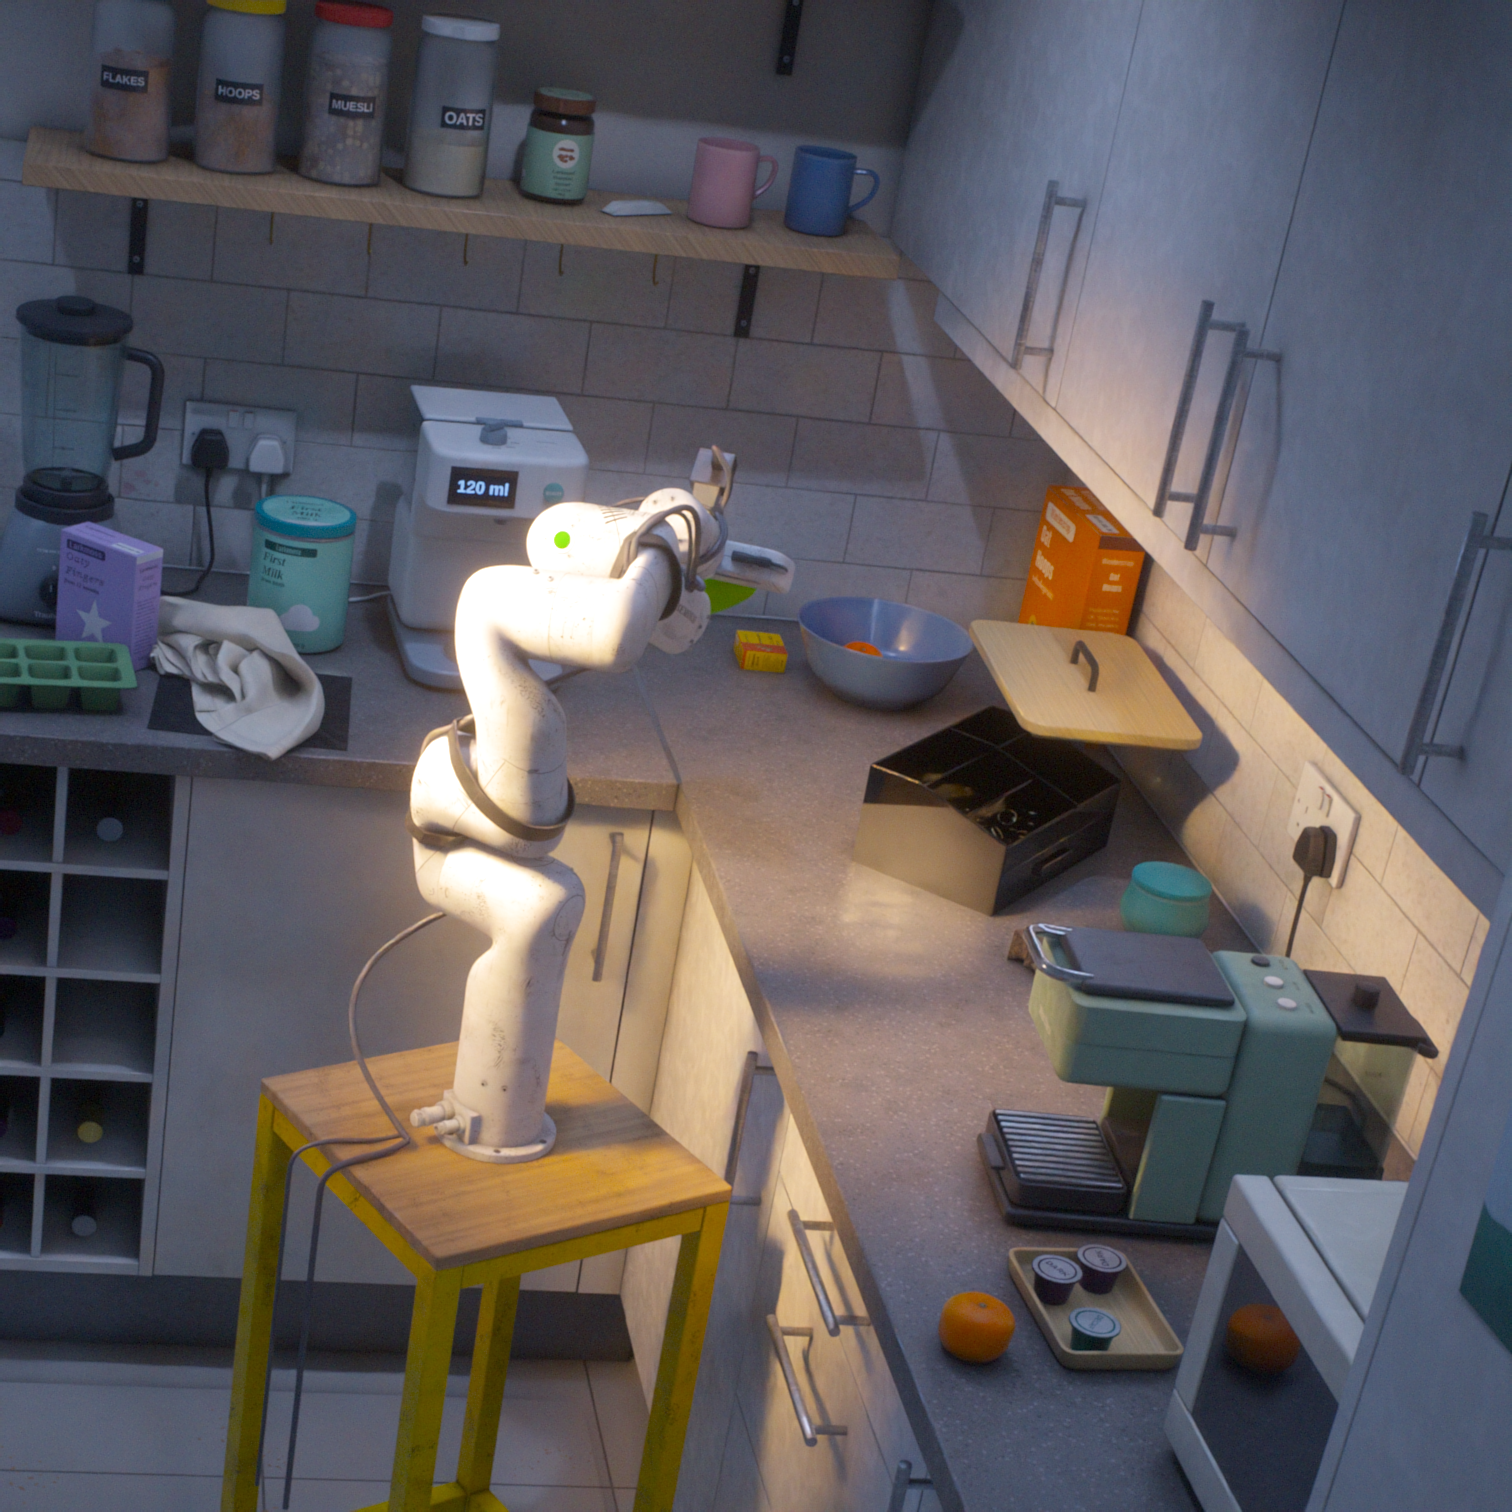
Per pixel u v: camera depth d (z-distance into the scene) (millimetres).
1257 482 2461
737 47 3568
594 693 3576
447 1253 2658
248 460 3688
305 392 3692
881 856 3189
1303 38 2422
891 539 3896
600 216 3475
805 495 3849
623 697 3577
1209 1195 2524
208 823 3337
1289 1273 2033
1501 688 2011
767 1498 2901
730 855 3181
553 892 2702
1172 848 3380
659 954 3502
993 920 3122
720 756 3444
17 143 3498
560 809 2660
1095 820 3294
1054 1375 2326
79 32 3456
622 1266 3714
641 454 3791
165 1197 3570
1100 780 3332
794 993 2891
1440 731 2099
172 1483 3490
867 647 3719
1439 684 2035
